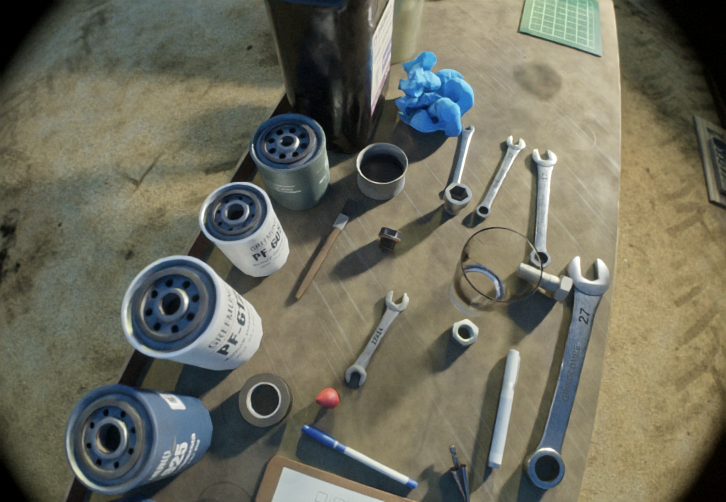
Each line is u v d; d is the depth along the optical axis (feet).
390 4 1.406
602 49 2.133
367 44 1.265
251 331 1.287
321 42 1.222
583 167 1.762
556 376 1.383
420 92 1.737
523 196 1.702
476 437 1.311
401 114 1.888
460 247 1.609
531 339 1.443
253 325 1.309
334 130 1.645
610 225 1.632
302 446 1.317
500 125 1.874
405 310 1.505
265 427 1.346
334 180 1.765
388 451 1.303
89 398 0.961
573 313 1.450
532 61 2.074
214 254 1.629
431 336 1.461
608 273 1.506
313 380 1.408
